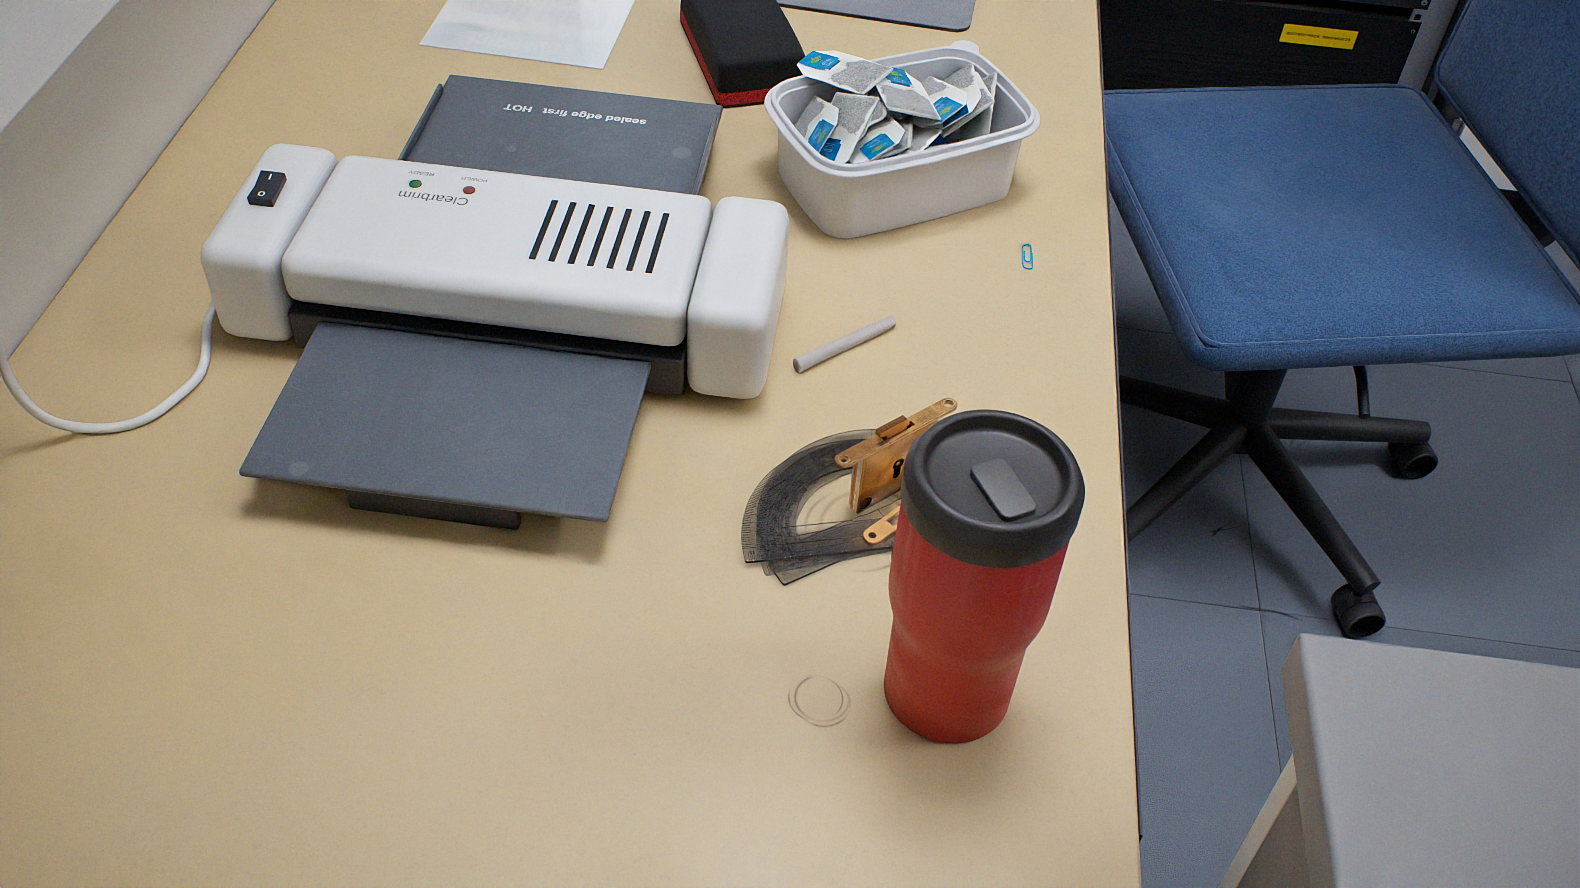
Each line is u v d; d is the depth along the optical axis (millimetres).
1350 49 2195
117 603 782
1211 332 1428
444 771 722
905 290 1001
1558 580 1827
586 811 710
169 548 810
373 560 812
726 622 795
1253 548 1837
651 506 851
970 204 1065
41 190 927
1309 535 1857
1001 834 714
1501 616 1781
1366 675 595
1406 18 2159
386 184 926
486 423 844
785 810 717
